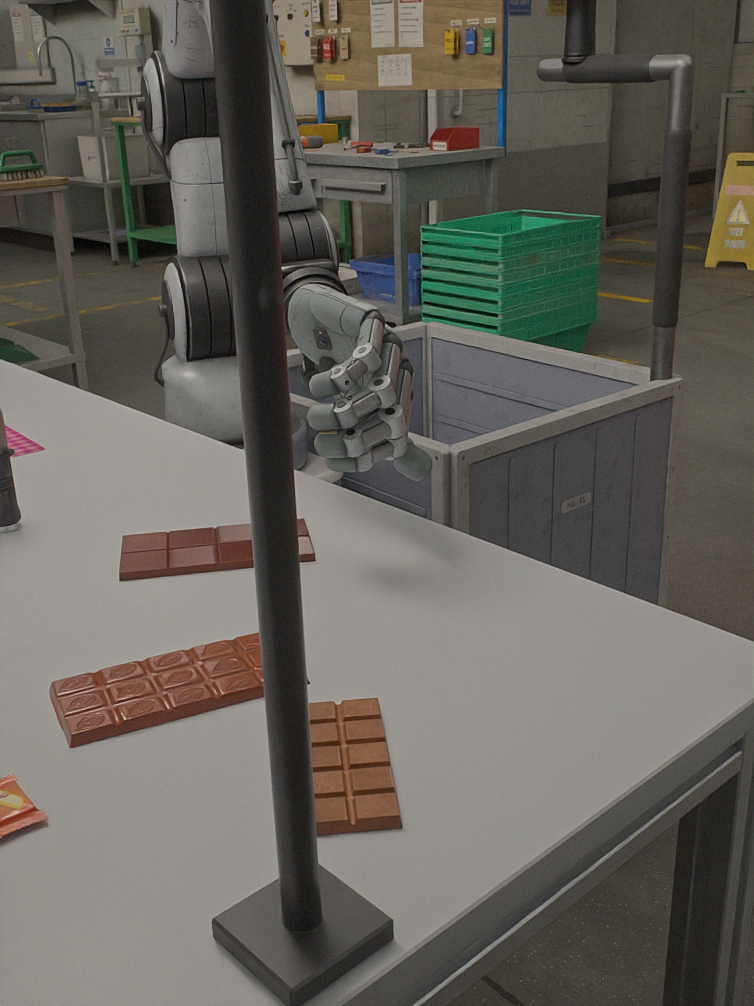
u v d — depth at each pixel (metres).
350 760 0.610
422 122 6.113
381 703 0.678
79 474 1.084
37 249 7.618
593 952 1.466
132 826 0.574
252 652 0.727
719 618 2.328
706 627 0.757
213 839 0.563
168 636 0.767
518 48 6.345
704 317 5.023
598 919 1.522
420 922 0.504
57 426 1.236
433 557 0.877
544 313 4.065
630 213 7.663
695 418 3.622
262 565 0.418
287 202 0.987
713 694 0.677
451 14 4.411
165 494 1.026
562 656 0.725
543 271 4.002
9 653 0.751
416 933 0.498
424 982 0.533
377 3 4.690
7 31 8.364
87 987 0.474
